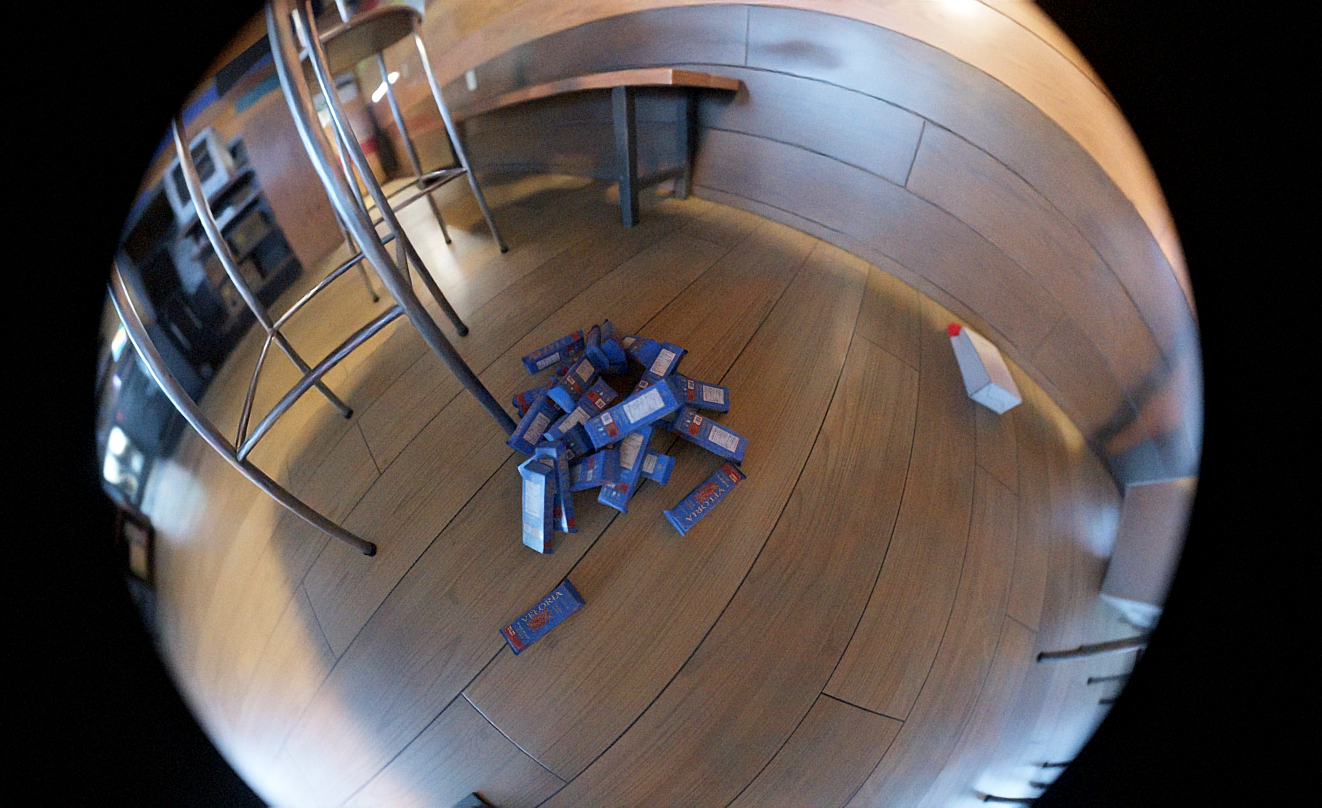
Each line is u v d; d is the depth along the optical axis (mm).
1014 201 303
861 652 261
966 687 171
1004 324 520
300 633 214
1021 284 412
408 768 136
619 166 681
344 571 307
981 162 315
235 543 255
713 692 258
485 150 1343
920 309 644
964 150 331
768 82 531
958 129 303
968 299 582
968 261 518
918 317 622
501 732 214
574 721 236
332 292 826
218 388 590
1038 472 348
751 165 773
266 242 1073
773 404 479
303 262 1070
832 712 219
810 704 232
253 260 936
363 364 563
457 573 336
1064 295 298
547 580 340
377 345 597
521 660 278
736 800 157
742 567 346
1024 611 200
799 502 389
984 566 282
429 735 187
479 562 347
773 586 329
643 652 291
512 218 936
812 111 534
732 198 901
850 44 313
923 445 423
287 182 678
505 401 492
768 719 229
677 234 797
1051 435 394
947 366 528
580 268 705
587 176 1163
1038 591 207
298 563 291
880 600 297
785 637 290
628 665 282
